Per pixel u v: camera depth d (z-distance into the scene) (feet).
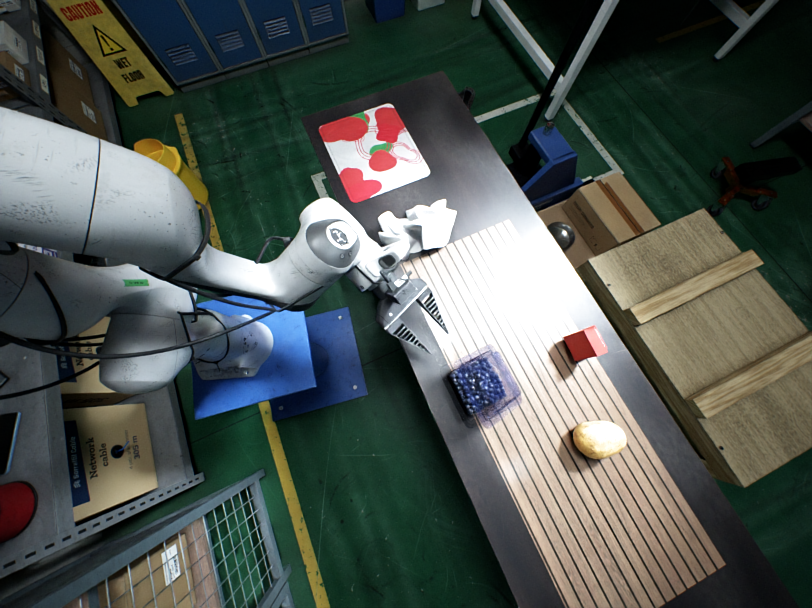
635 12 7.093
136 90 6.009
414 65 6.564
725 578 1.870
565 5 7.157
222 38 5.740
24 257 1.115
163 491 3.518
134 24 5.081
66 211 0.758
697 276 3.166
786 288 5.081
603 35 6.862
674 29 6.927
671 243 3.388
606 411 2.149
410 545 3.992
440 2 7.106
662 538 1.927
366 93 6.321
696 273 3.282
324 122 2.915
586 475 2.029
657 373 3.066
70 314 1.228
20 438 2.677
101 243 0.848
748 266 3.202
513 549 1.908
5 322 1.084
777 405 2.885
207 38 5.633
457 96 3.020
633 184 5.681
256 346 2.549
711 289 3.128
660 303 3.077
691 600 1.837
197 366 2.496
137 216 0.856
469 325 2.329
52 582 2.796
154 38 5.334
